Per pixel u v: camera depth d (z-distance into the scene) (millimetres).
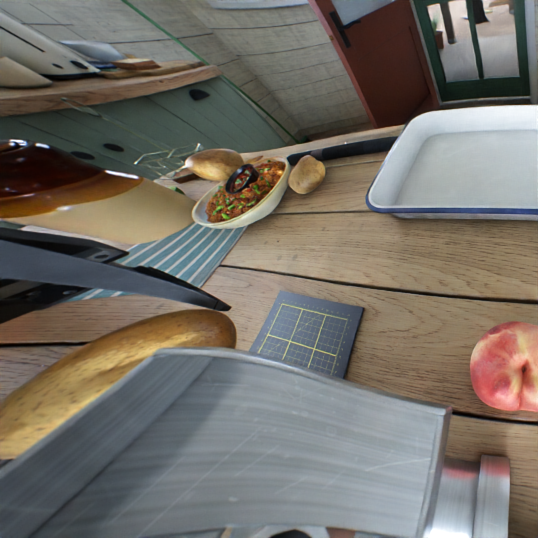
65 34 1494
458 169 445
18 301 171
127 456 107
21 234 167
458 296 326
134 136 1268
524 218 357
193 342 165
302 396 116
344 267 367
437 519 144
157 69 1360
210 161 432
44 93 1127
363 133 586
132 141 1263
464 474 166
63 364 149
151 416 111
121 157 1239
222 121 1532
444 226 382
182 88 1398
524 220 369
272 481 99
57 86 1199
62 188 413
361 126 2487
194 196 576
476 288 322
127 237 462
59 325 380
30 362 349
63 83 1233
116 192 435
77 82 1250
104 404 100
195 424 110
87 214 426
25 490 96
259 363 104
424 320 307
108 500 102
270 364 104
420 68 1889
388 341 297
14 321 395
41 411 141
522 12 1642
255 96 2140
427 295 326
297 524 94
